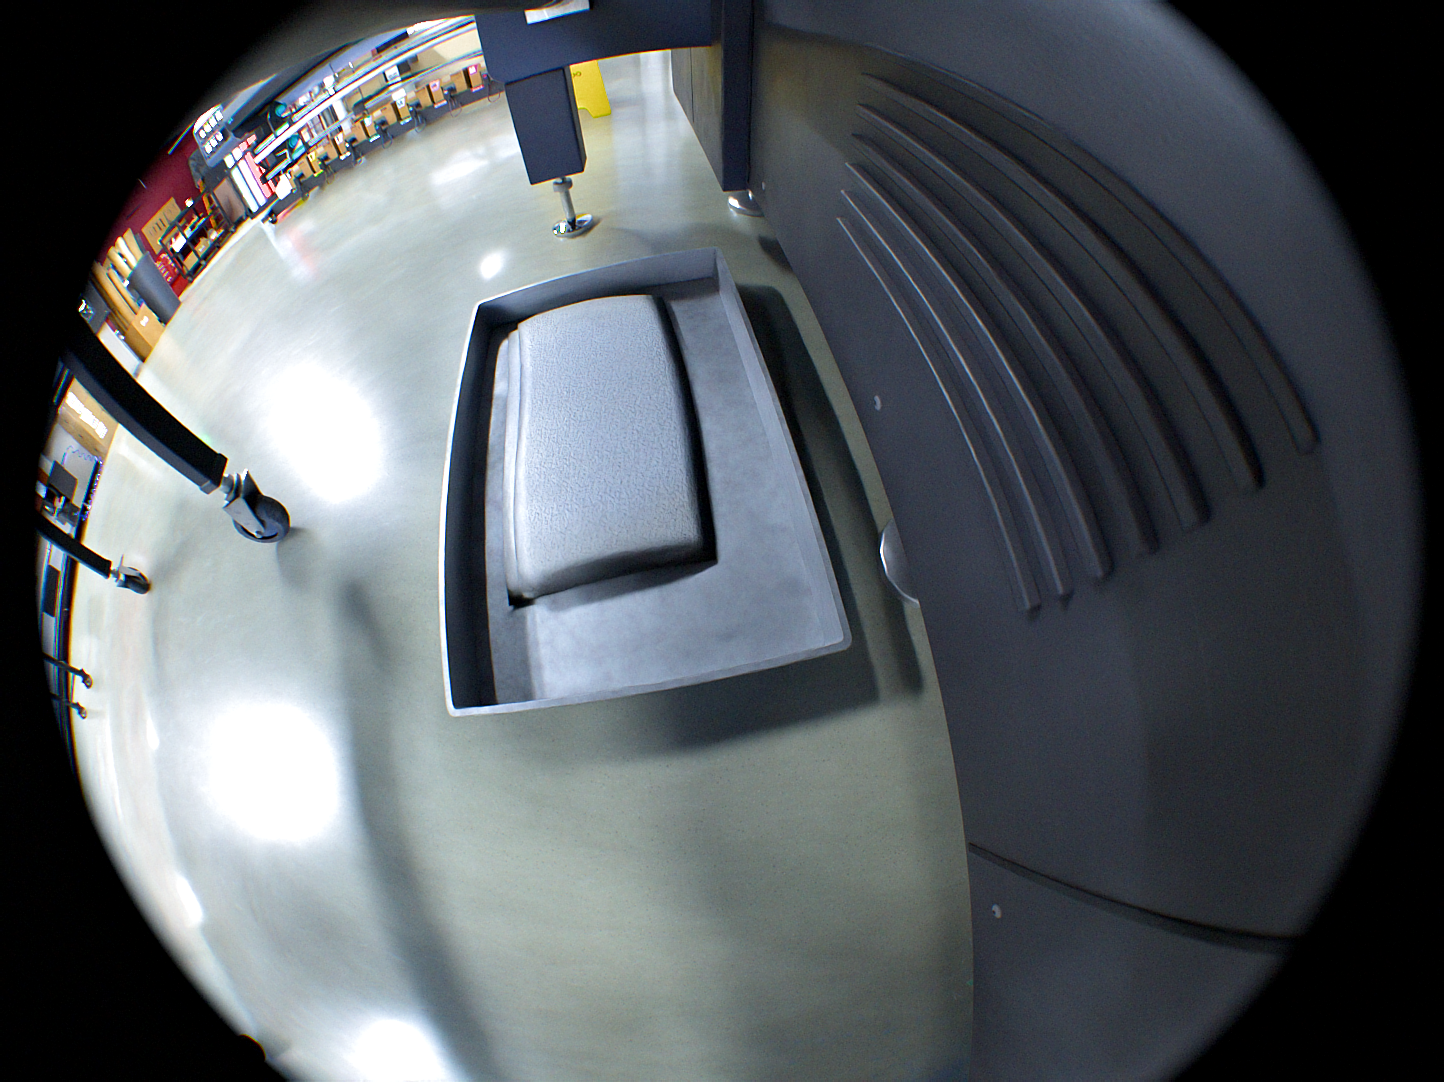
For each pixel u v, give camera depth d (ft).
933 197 0.474
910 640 1.151
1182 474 0.233
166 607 1.066
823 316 1.096
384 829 0.903
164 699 0.860
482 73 3.451
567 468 1.233
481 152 2.631
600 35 0.816
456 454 1.218
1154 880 0.219
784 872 0.936
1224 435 0.177
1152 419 0.253
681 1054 0.676
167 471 1.454
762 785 1.023
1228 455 0.176
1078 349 0.343
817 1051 0.677
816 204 0.906
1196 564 0.240
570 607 1.170
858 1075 0.610
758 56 0.834
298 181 3.201
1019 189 0.321
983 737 0.651
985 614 0.633
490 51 0.720
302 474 1.348
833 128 0.663
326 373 1.567
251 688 1.005
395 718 1.040
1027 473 0.473
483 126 3.159
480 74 3.439
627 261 1.487
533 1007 0.716
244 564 1.194
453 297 1.681
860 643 1.150
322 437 1.414
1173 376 0.230
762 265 1.682
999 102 0.245
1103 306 0.286
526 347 1.413
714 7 0.734
